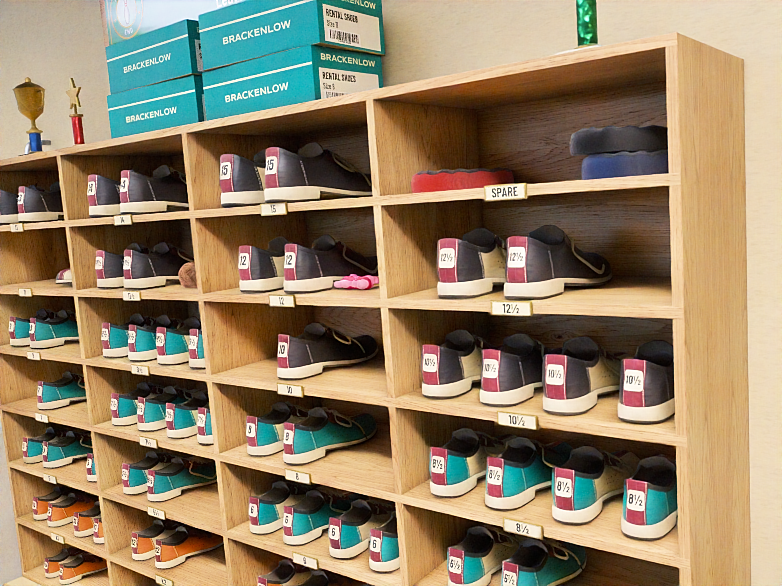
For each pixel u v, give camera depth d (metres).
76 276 1.944
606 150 1.091
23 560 2.360
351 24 1.506
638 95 1.346
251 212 1.506
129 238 2.062
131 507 2.083
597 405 1.216
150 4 2.077
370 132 1.298
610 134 1.091
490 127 1.534
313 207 1.403
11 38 2.619
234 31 1.554
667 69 0.988
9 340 2.313
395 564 1.459
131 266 1.818
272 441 1.645
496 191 1.162
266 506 1.662
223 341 1.683
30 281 2.361
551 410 1.175
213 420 1.675
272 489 1.742
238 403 1.721
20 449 2.346
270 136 1.782
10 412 2.320
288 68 1.479
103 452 2.013
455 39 1.563
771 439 1.299
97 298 1.991
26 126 2.640
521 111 1.487
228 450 1.699
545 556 1.327
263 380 1.567
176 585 1.855
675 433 1.055
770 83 1.224
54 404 2.190
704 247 1.086
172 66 1.687
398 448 1.361
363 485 1.430
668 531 1.143
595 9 1.164
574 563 1.390
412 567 1.401
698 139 1.054
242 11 1.534
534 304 1.154
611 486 1.278
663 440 1.061
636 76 1.239
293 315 1.853
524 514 1.250
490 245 1.297
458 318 1.508
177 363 1.791
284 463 1.586
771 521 1.318
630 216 1.385
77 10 2.359
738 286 1.241
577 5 1.169
